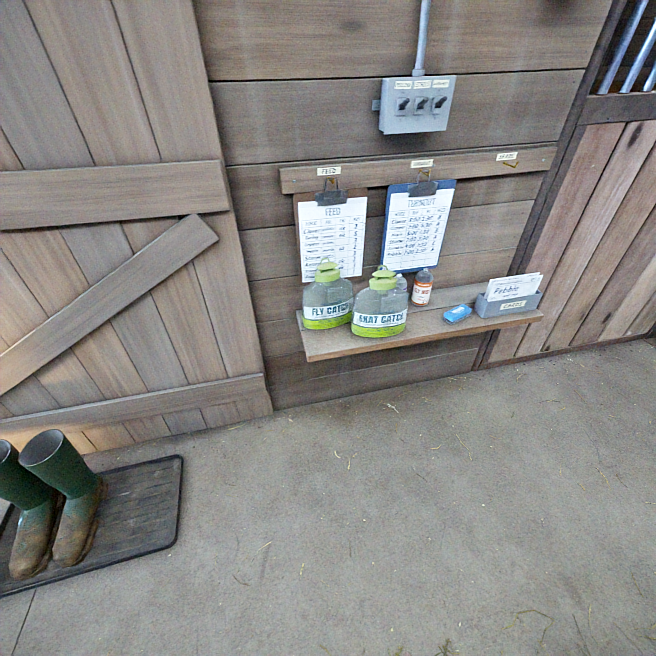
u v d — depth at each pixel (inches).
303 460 57.47
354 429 62.04
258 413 62.06
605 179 49.95
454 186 42.66
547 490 53.38
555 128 43.14
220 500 52.57
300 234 41.76
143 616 42.15
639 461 57.05
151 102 30.99
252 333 50.17
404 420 63.44
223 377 54.36
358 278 48.05
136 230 37.45
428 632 40.70
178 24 28.33
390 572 45.23
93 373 47.98
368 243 47.05
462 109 39.07
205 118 32.63
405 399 67.22
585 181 49.31
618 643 40.06
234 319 47.85
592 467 56.25
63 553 45.10
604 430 61.58
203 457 58.11
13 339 42.08
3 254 35.96
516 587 43.98
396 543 47.82
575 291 64.30
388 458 57.61
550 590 43.76
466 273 54.71
